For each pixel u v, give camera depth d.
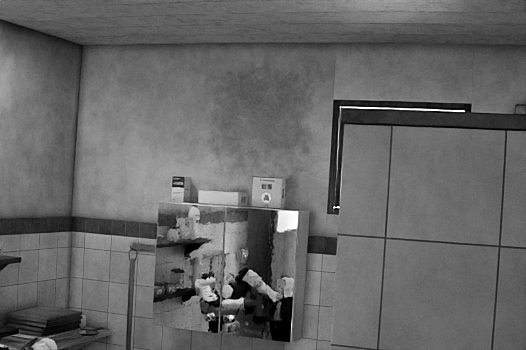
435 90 3.428
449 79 3.408
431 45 3.437
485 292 1.034
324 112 3.595
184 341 3.773
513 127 1.023
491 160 1.035
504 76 3.329
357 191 1.096
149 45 3.901
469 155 1.045
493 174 1.034
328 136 3.586
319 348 3.550
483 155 1.039
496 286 1.029
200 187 3.792
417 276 1.065
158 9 3.075
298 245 3.457
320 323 3.551
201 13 3.111
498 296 1.028
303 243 3.519
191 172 3.809
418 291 1.064
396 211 1.077
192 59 3.821
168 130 3.855
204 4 2.946
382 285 1.081
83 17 3.298
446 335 1.050
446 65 3.413
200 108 3.801
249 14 3.081
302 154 3.625
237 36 3.568
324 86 3.597
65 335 3.559
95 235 3.949
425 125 1.063
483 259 1.036
